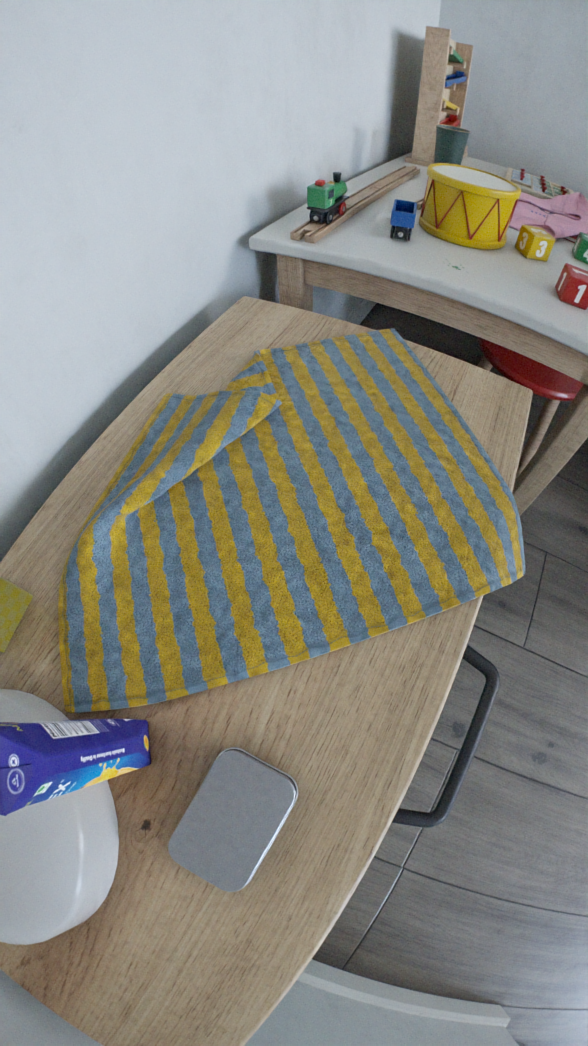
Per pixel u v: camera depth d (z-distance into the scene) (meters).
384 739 0.260
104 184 0.282
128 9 0.139
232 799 0.224
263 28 0.261
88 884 0.180
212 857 0.206
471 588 0.305
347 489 0.349
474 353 1.132
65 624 0.294
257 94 0.350
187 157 0.343
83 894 0.173
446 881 0.533
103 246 0.328
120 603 0.303
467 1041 0.276
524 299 0.417
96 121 0.223
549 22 0.372
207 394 0.396
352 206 0.531
